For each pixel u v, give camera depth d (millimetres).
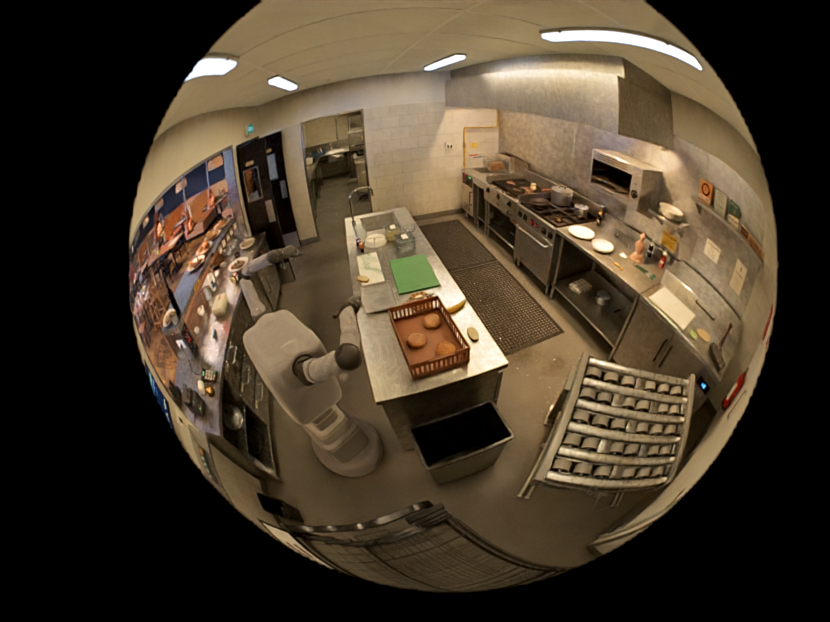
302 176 4034
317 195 6964
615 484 831
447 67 3512
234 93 1357
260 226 3111
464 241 4515
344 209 5904
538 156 4005
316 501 1239
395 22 1074
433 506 803
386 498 1419
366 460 1568
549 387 2285
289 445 1668
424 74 3882
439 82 4043
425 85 3999
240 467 968
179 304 1258
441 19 1099
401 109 4097
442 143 4655
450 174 5006
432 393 1404
